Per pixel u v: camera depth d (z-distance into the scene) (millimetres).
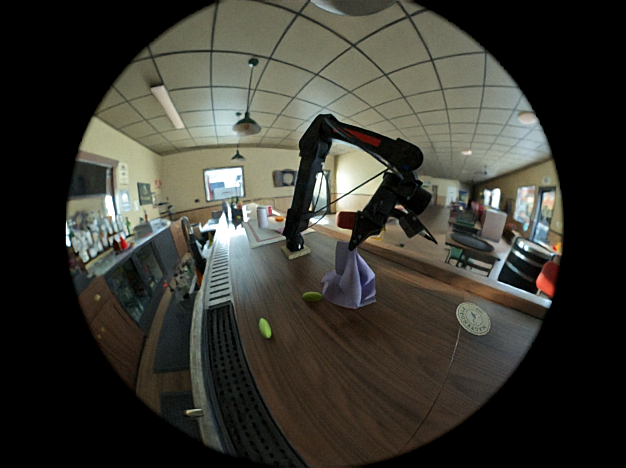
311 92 1355
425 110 1297
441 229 3589
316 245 554
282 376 112
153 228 1276
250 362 126
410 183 230
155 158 1696
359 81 1053
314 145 300
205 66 460
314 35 406
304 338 179
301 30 344
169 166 2220
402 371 97
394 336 161
